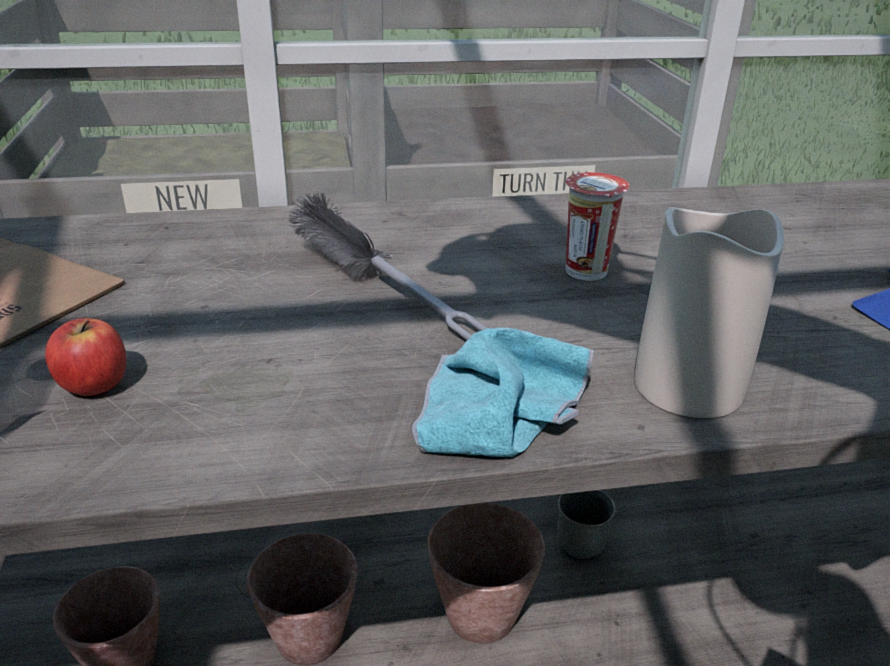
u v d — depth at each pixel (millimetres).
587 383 742
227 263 934
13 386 715
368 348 784
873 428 694
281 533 1245
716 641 1093
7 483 608
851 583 1187
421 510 1295
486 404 631
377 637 1085
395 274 858
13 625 1087
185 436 661
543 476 644
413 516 1283
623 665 1057
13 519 577
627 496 1336
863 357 792
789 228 1064
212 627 1093
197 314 832
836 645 1093
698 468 672
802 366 776
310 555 1081
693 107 1162
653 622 1118
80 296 847
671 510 1310
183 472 623
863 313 869
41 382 722
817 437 683
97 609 1035
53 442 650
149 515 592
